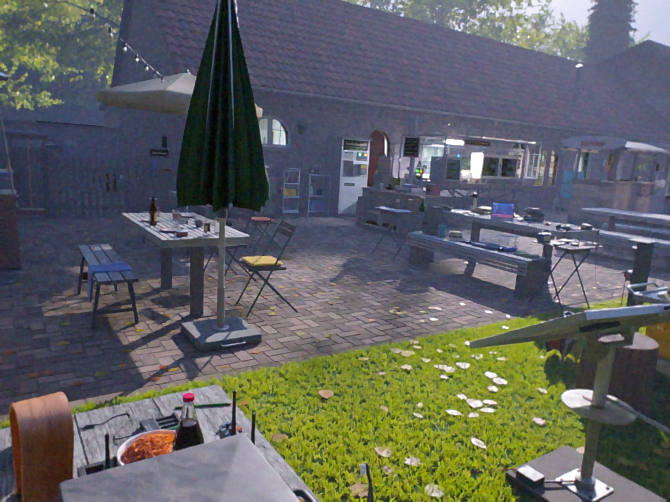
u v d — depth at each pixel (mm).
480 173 11924
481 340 2263
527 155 16671
